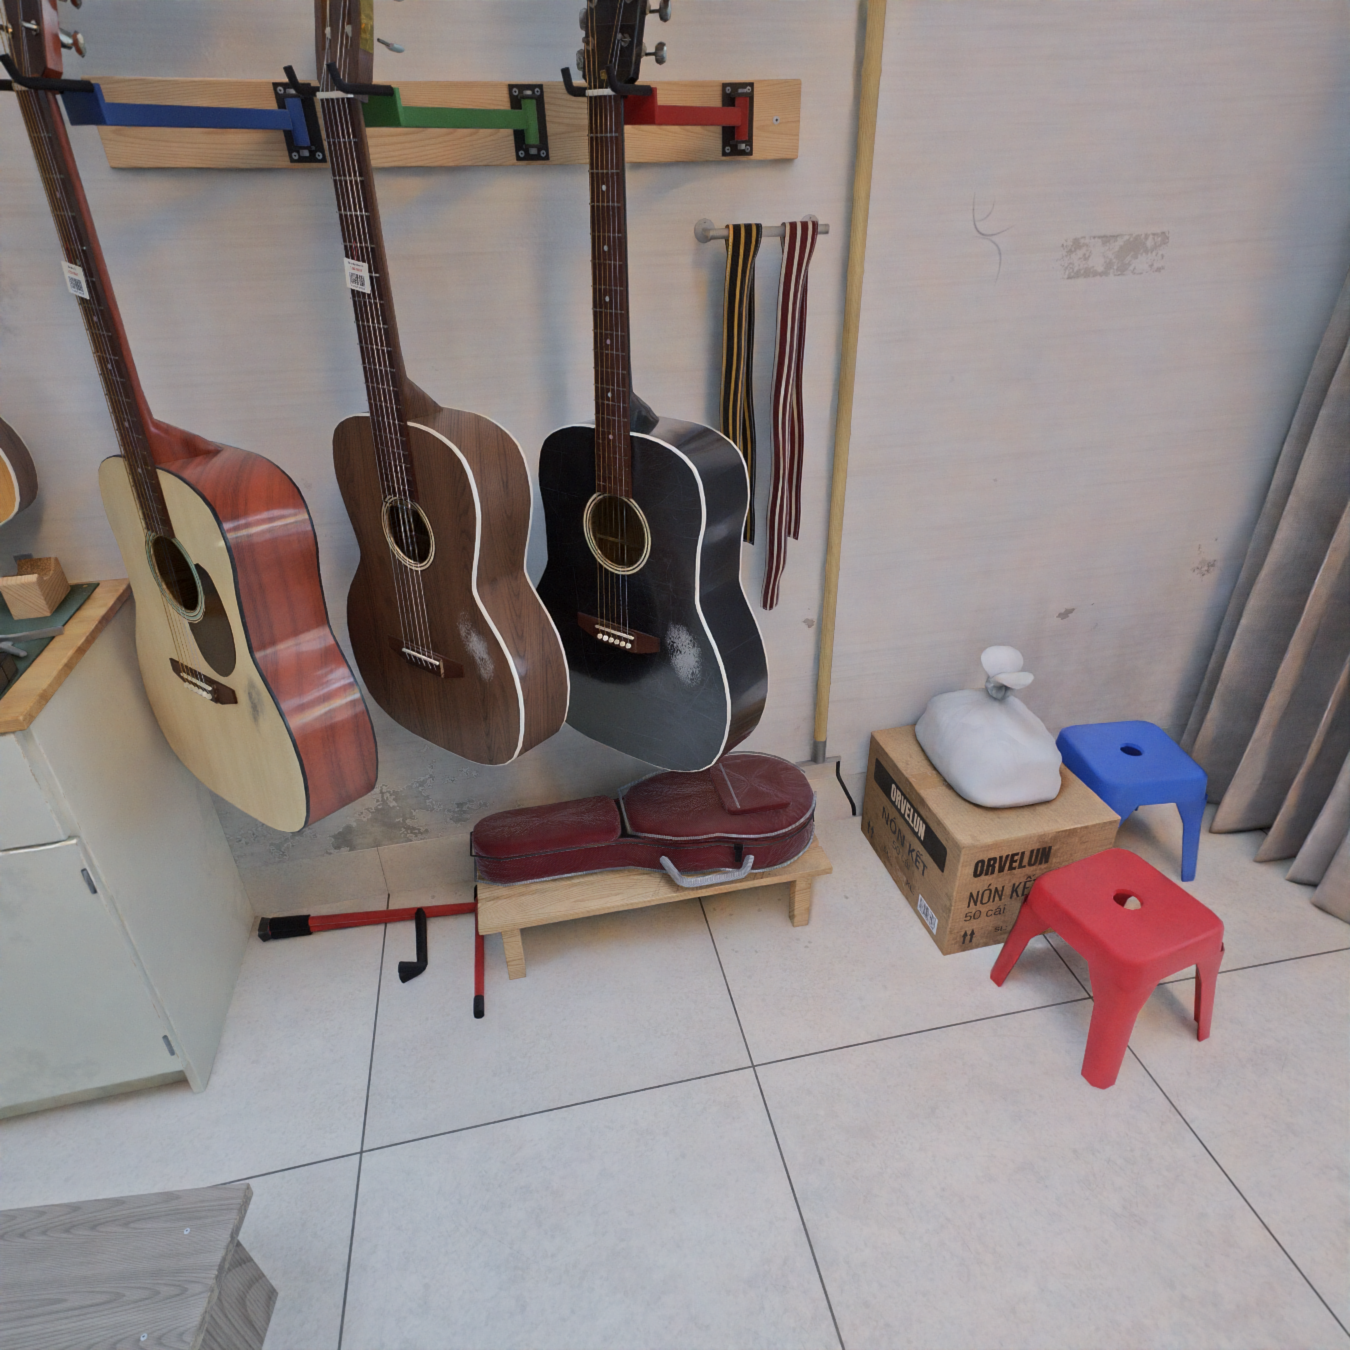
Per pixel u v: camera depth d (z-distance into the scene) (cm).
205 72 108.5
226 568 103.6
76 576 134.0
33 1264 99.2
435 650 123.2
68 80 88.0
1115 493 166.3
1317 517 160.4
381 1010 152.5
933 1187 125.2
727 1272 116.4
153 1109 138.2
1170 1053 142.9
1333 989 153.4
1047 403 154.0
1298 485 158.2
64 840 112.3
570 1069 141.9
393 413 107.6
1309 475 157.0
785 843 155.7
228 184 114.2
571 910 151.1
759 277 133.4
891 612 168.9
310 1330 112.2
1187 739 199.2
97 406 123.5
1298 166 143.1
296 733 111.3
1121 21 127.2
